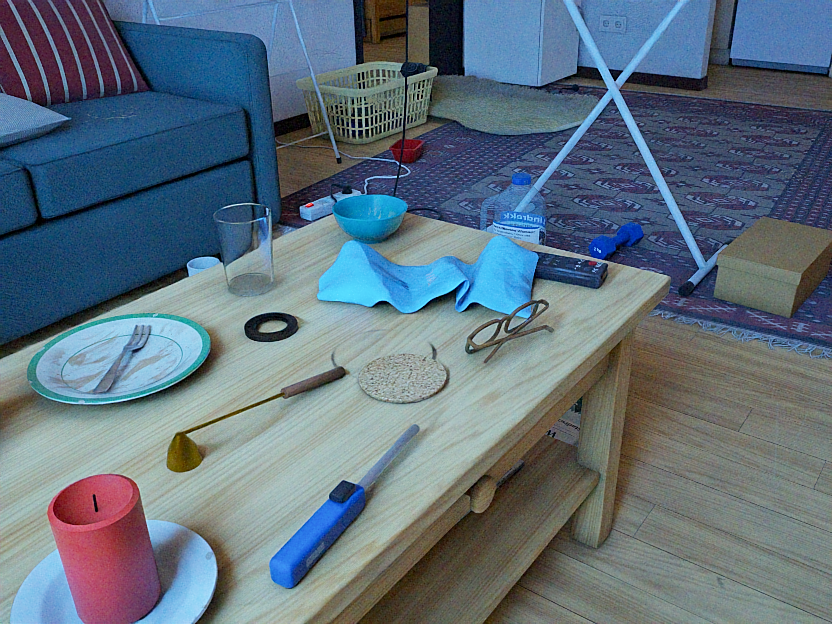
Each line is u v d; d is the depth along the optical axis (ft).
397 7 19.122
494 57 14.187
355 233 3.876
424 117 11.946
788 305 6.229
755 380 5.511
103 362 2.935
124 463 2.434
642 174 9.581
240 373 2.889
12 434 2.578
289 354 3.005
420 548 2.583
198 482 2.348
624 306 3.304
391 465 2.403
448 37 14.632
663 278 3.538
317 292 3.477
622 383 3.707
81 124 6.557
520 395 2.728
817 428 5.002
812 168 9.680
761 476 4.599
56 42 7.014
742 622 3.675
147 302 3.421
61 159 5.804
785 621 3.674
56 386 2.733
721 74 14.958
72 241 6.047
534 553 3.442
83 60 7.148
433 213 8.513
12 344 6.165
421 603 3.196
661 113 12.248
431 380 2.788
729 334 6.095
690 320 6.272
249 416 2.646
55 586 1.936
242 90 7.124
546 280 3.542
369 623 3.111
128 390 2.754
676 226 8.049
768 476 4.598
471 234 4.044
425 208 8.594
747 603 3.774
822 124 11.527
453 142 10.985
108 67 7.313
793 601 3.777
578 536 4.148
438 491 2.294
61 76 7.034
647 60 14.083
